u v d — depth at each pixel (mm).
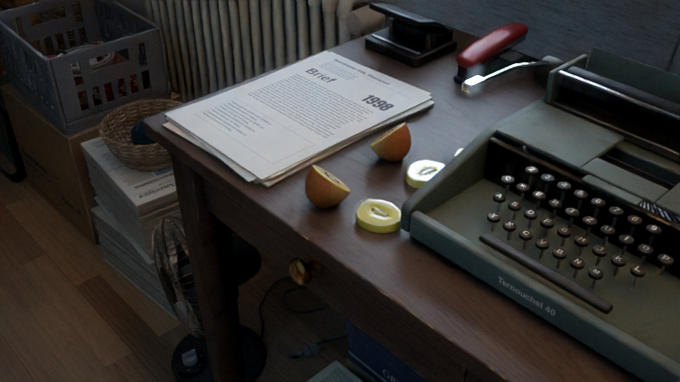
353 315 819
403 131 842
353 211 785
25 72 1792
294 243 851
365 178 838
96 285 1789
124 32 1947
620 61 817
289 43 1619
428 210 746
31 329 1664
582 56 837
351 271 707
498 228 723
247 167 836
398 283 689
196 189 979
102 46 1688
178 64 2078
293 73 1043
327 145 876
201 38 1928
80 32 2179
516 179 761
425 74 1066
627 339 579
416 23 1051
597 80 790
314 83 1015
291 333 1652
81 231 1955
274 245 892
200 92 2060
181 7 1946
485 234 681
